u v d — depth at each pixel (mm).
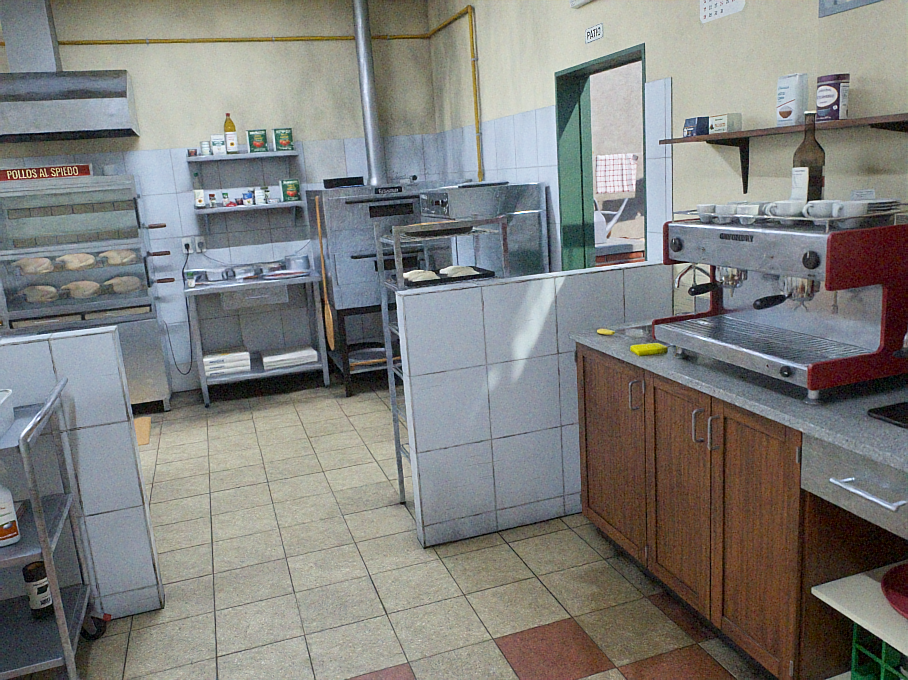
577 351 3010
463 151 5691
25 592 2719
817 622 2019
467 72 5397
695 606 2453
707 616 2395
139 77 5488
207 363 5558
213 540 3420
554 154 4266
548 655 2445
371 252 5291
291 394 5694
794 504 1946
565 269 4360
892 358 1939
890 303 1902
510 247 4380
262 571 3112
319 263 5771
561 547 3128
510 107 4767
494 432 3205
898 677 1966
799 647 2033
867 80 2257
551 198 4378
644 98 3358
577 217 4321
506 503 3290
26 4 4923
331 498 3778
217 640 2660
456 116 5746
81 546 2660
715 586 2331
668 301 3359
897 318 1919
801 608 2004
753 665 2318
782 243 1968
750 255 2090
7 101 4590
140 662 2567
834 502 1811
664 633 2514
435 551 3174
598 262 4546
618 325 3051
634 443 2696
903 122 2075
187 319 5909
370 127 5831
